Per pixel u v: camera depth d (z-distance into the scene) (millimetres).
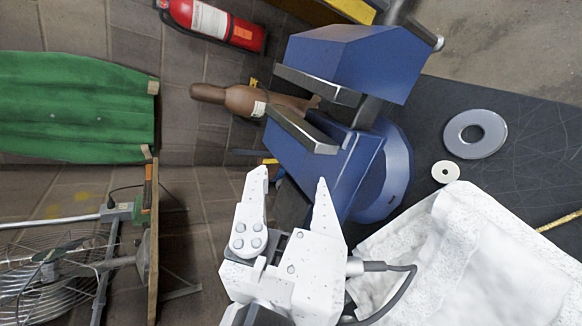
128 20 931
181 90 1165
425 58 181
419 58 178
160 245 845
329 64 150
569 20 665
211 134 1373
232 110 1203
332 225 136
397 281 215
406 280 122
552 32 693
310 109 238
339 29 180
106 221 854
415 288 193
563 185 145
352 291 277
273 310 101
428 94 218
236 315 111
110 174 1112
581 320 113
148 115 1081
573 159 142
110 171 1131
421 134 223
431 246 184
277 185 428
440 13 969
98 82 925
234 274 110
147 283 606
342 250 118
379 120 246
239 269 112
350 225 299
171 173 1271
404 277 201
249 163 1638
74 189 959
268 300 104
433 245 182
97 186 1014
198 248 884
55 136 937
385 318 217
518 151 163
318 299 97
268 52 1284
